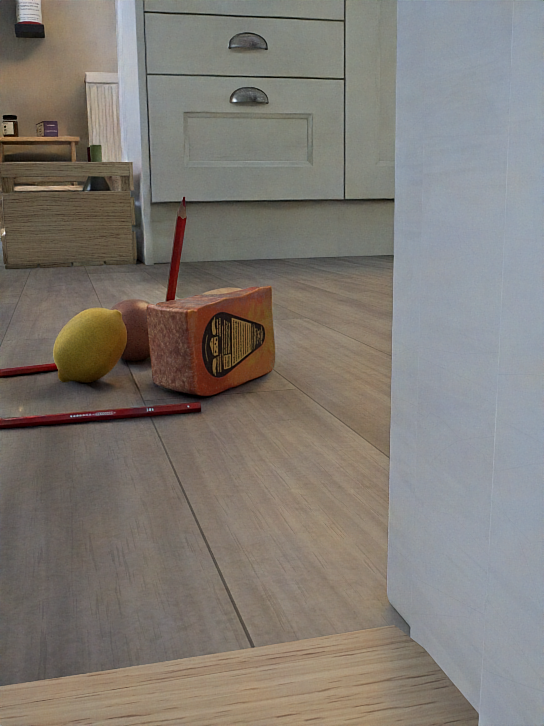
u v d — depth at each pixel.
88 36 3.653
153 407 0.553
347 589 0.303
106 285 1.448
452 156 0.214
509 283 0.168
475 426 0.212
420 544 0.251
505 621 0.178
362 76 1.963
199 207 1.973
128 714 0.222
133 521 0.372
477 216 0.204
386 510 0.380
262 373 0.670
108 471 0.442
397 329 0.265
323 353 0.773
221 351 0.612
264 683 0.236
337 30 1.924
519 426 0.168
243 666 0.249
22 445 0.491
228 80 1.881
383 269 1.692
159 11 1.810
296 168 1.967
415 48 0.237
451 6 0.208
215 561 0.329
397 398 0.269
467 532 0.220
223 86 1.881
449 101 0.213
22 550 0.341
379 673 0.240
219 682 0.237
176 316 0.581
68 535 0.357
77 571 0.321
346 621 0.280
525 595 0.169
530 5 0.153
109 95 3.613
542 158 0.153
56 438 0.505
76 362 0.634
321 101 1.949
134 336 0.714
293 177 1.969
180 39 1.834
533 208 0.157
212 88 1.875
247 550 0.339
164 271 1.723
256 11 1.865
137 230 2.063
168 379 0.604
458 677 0.231
